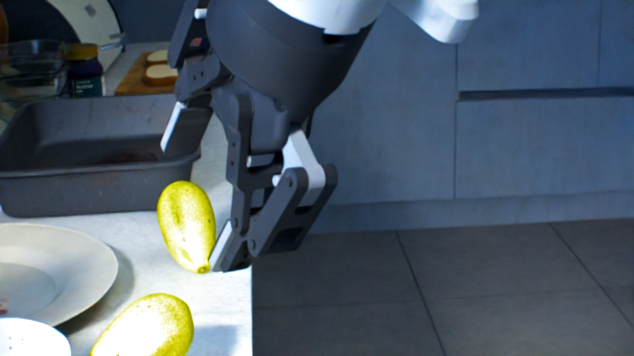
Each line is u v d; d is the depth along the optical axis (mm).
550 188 3565
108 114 1290
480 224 3647
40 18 1531
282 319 2931
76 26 1584
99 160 1203
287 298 3074
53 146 1270
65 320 725
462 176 3528
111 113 1290
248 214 489
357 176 3499
